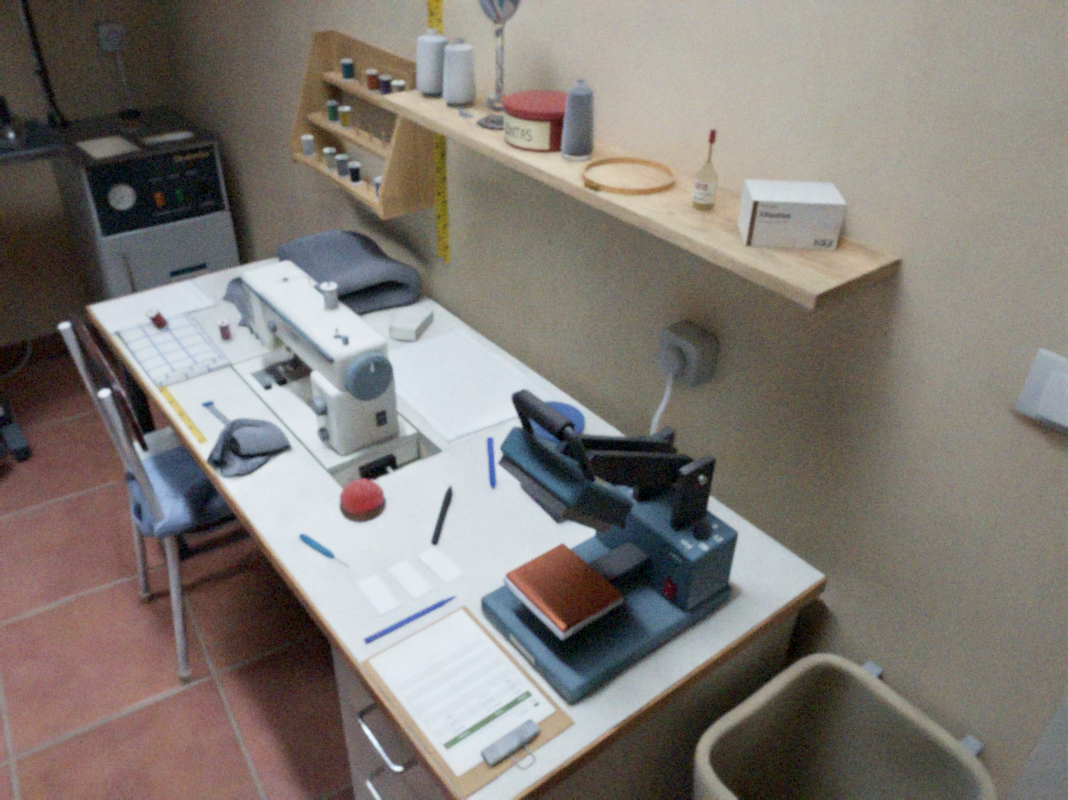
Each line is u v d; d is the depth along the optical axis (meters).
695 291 1.362
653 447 1.160
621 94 1.347
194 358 1.744
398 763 1.210
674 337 1.361
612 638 1.157
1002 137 0.926
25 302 3.027
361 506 1.367
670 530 1.185
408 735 1.068
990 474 1.067
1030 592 1.078
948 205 0.997
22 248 2.943
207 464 1.491
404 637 1.192
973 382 1.045
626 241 1.450
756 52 1.131
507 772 1.030
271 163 2.565
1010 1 0.877
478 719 1.083
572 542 1.355
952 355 1.055
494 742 1.047
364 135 1.921
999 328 0.998
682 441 1.507
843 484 1.256
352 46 1.941
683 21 1.207
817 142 1.104
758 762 1.410
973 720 1.212
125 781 1.813
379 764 1.295
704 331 1.367
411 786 1.196
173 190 2.681
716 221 1.140
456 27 1.626
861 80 1.030
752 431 1.365
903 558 1.215
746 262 1.039
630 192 1.207
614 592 1.133
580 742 1.065
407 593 1.257
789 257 1.053
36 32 2.691
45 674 2.027
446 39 1.541
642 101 1.317
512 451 1.024
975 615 1.152
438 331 1.887
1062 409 0.958
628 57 1.310
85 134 2.700
